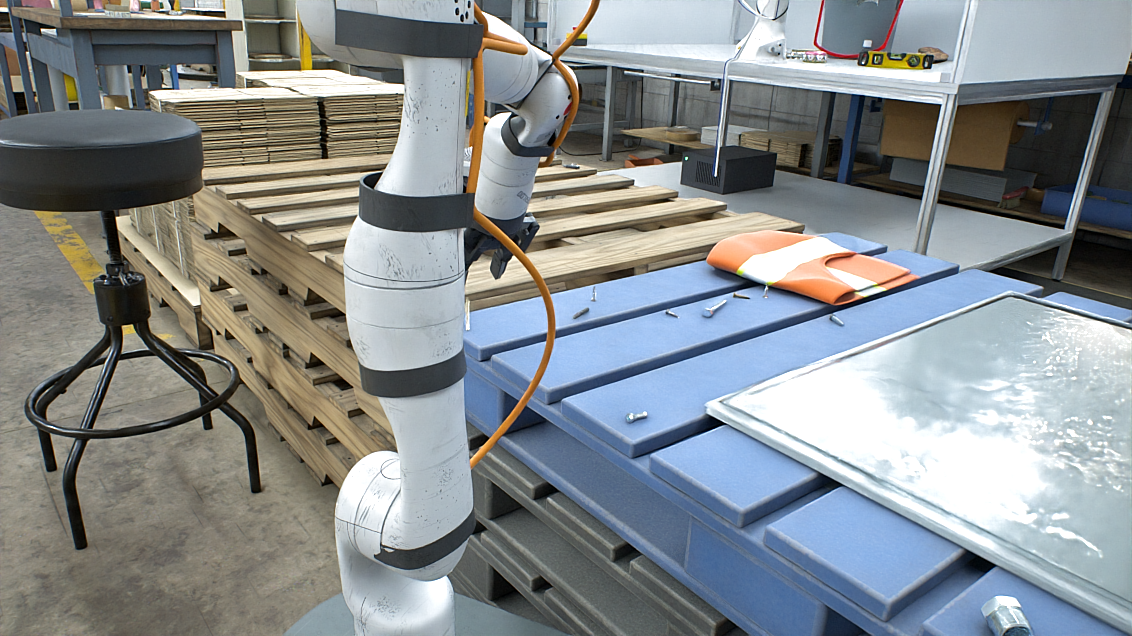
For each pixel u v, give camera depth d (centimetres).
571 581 107.3
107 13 337.5
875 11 329.2
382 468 69.5
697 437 90.9
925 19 362.4
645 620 100.9
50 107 439.1
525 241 107.1
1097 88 301.7
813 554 72.1
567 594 106.2
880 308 133.2
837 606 70.8
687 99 592.4
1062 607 66.6
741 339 122.1
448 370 62.6
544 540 115.3
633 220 183.2
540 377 74.5
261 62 826.7
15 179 137.6
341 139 268.2
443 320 60.8
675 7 411.1
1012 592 68.1
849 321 127.0
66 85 510.5
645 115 629.2
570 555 112.3
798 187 392.9
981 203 387.1
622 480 104.5
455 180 58.6
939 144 241.6
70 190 138.2
